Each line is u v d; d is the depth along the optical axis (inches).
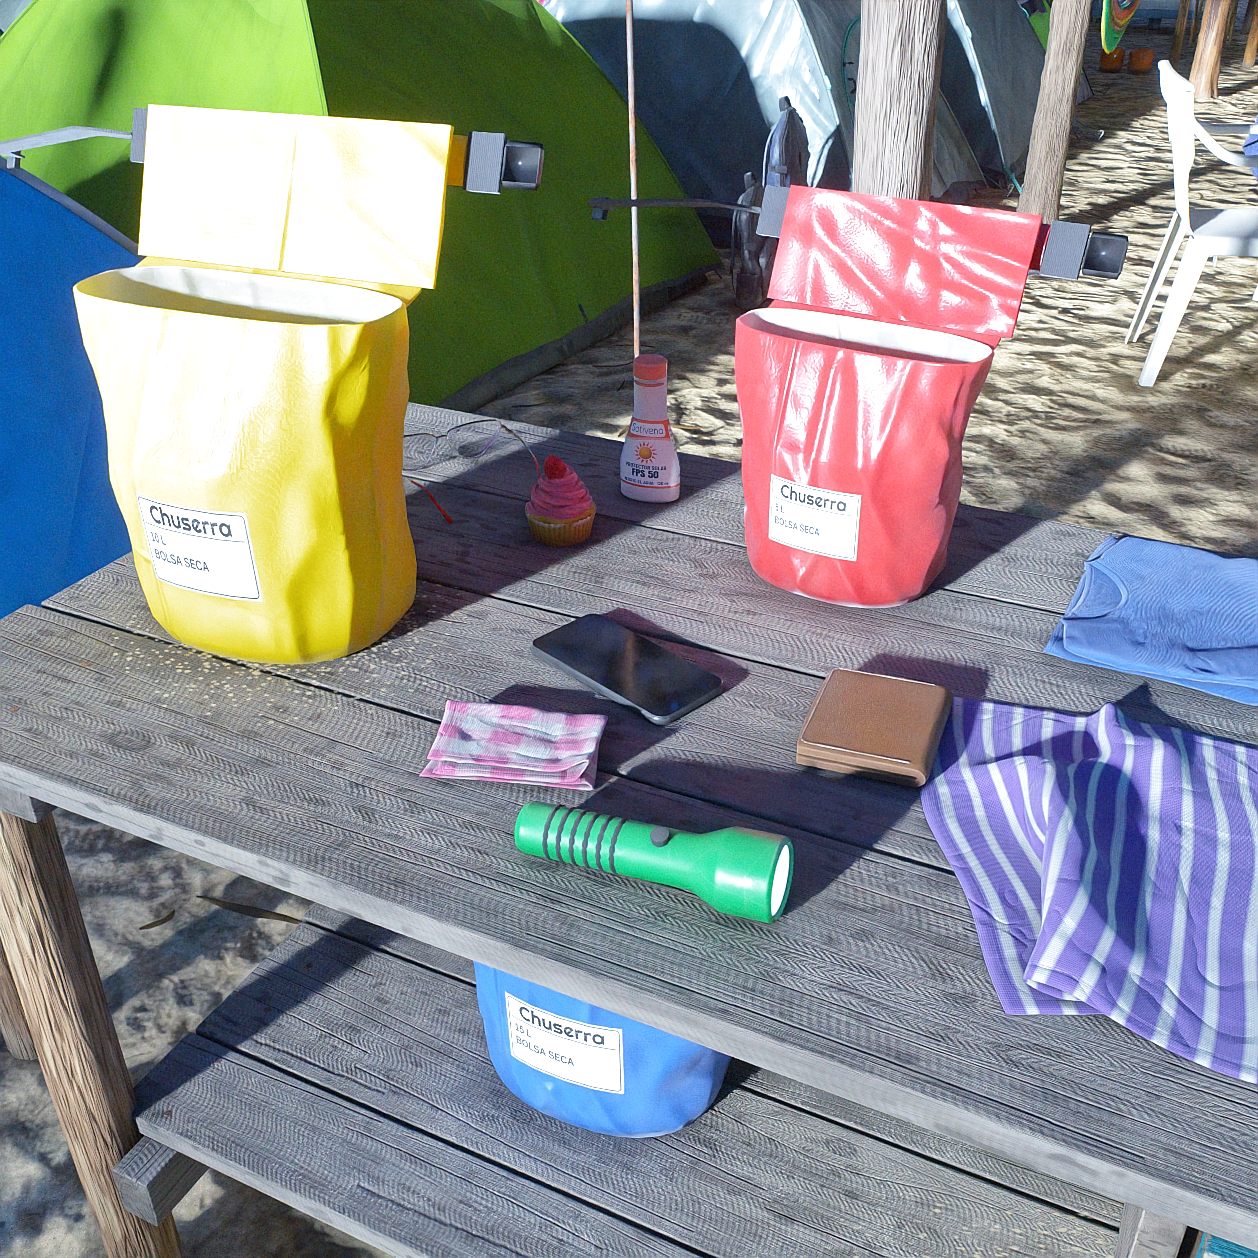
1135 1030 27.53
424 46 143.34
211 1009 67.98
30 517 91.97
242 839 33.39
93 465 96.67
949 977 29.14
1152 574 44.27
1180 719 37.73
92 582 45.33
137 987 69.26
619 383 148.04
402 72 138.99
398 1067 51.25
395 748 36.75
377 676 40.02
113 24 142.37
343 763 36.16
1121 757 35.18
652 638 41.85
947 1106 26.20
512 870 32.31
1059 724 37.44
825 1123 48.86
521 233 149.10
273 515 37.29
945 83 233.46
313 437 36.56
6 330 94.08
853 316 43.07
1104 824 33.50
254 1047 52.16
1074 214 215.31
